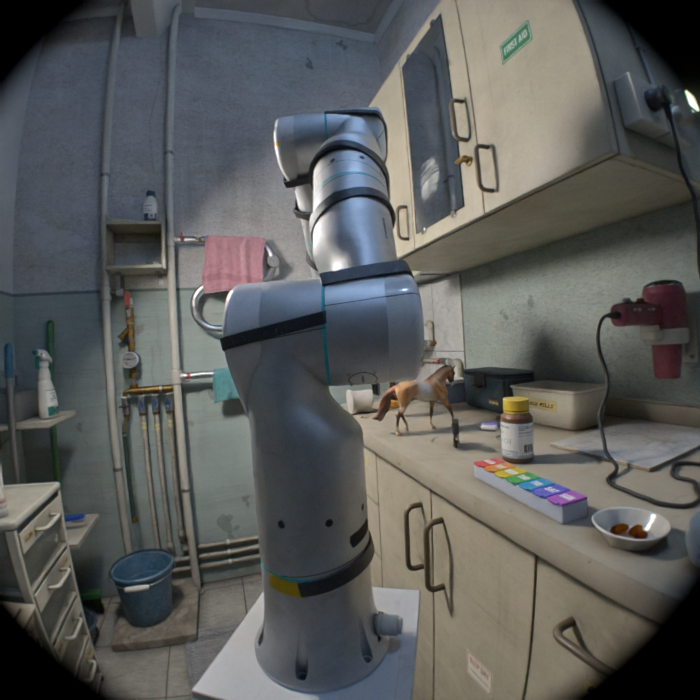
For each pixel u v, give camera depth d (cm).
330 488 35.5
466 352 146.0
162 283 163.9
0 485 78.9
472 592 54.7
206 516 167.4
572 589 37.0
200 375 159.9
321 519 35.1
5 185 134.3
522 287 116.5
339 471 36.0
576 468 56.7
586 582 33.4
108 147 150.9
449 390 122.9
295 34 185.1
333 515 35.5
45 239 148.3
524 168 65.6
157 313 163.0
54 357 149.0
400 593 48.9
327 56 190.6
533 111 61.8
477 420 96.4
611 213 77.2
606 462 57.6
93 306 154.5
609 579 30.8
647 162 51.6
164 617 133.2
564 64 54.0
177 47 166.0
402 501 77.3
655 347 68.5
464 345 146.5
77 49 150.5
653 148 52.5
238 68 175.5
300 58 185.8
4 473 126.3
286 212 182.3
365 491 39.7
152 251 162.7
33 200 146.5
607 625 32.2
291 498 35.1
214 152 171.8
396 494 79.9
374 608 40.0
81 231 153.2
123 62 158.0
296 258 183.4
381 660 36.8
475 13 71.9
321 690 33.1
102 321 155.6
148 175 162.3
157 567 147.7
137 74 160.3
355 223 41.9
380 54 198.6
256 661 37.6
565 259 100.2
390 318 34.9
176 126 166.2
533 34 58.7
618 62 51.2
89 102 153.5
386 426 96.2
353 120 56.6
